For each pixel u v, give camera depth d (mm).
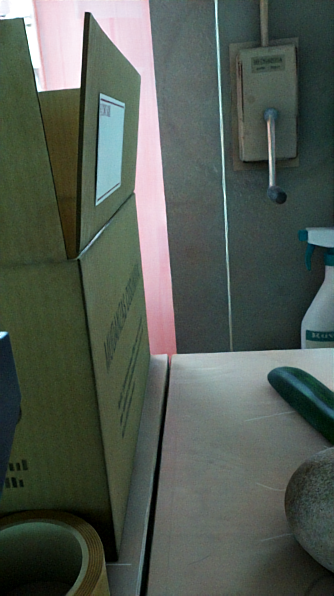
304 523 321
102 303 362
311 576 339
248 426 513
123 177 485
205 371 636
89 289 320
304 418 519
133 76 497
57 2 640
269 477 437
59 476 344
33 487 347
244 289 934
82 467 341
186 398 576
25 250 299
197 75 835
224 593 332
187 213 901
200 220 903
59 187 627
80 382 323
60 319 311
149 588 340
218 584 339
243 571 347
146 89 688
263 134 807
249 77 784
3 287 307
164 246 755
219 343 968
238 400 563
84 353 317
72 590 286
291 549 362
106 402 354
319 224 890
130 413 463
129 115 488
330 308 847
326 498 312
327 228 826
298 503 327
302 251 906
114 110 383
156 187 727
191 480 441
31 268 303
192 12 809
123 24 653
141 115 691
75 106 611
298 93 828
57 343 316
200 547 370
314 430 498
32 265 303
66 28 646
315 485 321
